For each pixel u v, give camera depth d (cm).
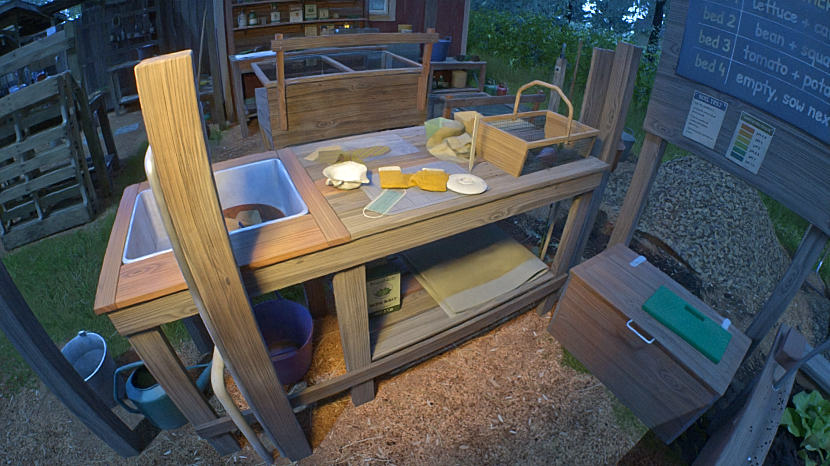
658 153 146.7
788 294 101.6
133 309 64.6
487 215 112.4
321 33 398.9
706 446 111.5
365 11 417.2
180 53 44.3
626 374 135.1
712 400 99.3
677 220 242.1
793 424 69.0
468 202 103.5
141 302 65.2
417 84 260.6
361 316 108.6
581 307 151.3
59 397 70.5
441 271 160.3
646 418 128.0
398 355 127.8
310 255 84.8
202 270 60.4
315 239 84.3
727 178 232.2
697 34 109.5
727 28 97.4
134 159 314.3
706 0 100.0
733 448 63.2
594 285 142.8
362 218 92.9
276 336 157.8
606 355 143.5
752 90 97.7
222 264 62.3
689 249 228.1
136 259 72.0
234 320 69.9
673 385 114.7
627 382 135.2
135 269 69.4
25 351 58.8
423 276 157.1
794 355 79.2
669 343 116.2
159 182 51.5
